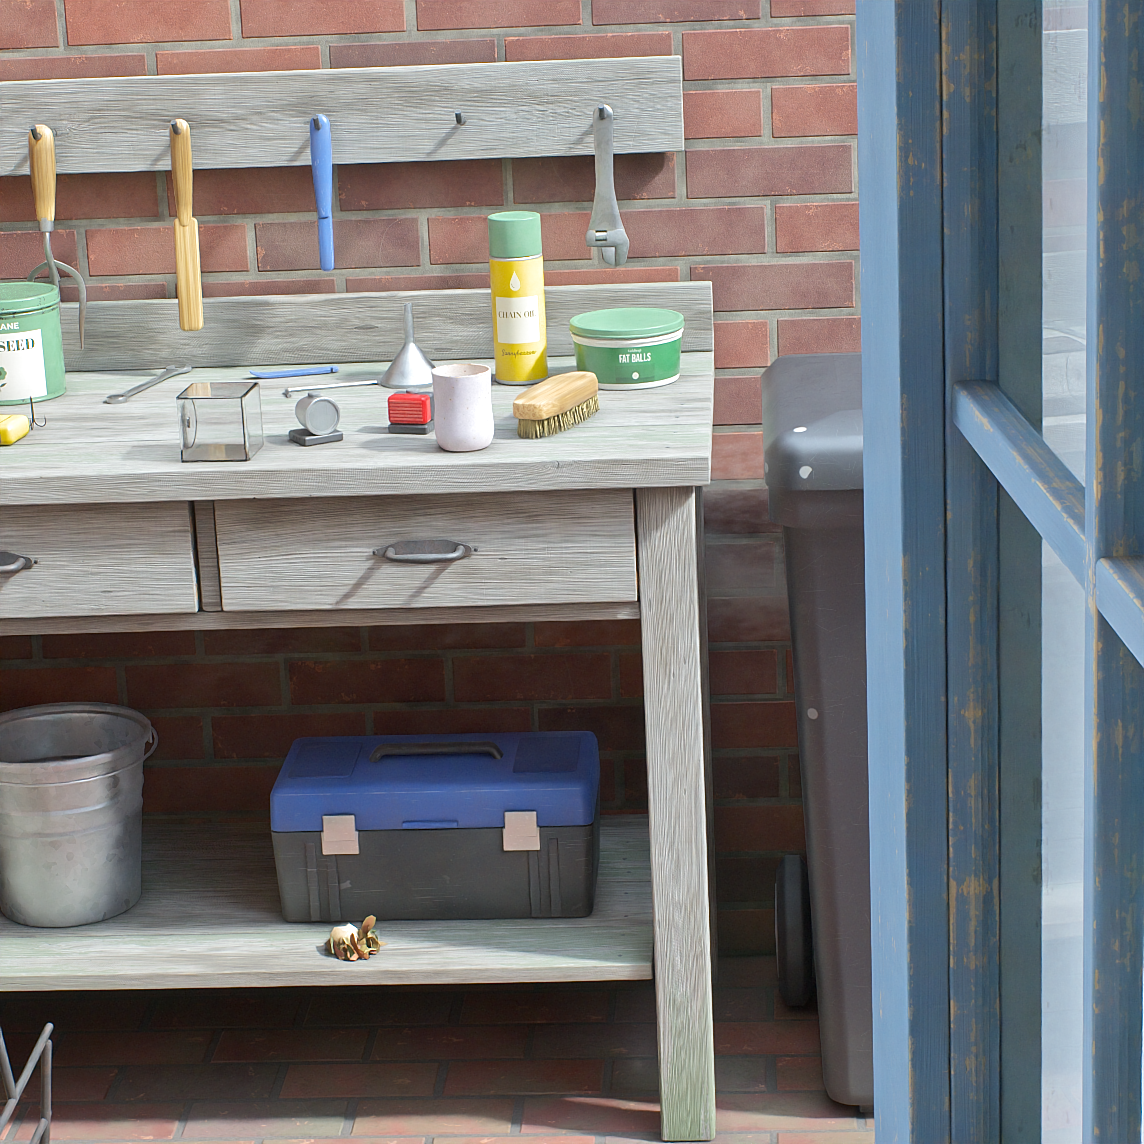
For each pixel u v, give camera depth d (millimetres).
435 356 3794
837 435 3240
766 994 3912
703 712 3835
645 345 3556
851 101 3699
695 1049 3475
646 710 3358
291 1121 3611
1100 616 899
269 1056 3793
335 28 3710
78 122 3739
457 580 3317
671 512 3290
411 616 3348
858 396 3365
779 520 3266
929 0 1100
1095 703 908
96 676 3975
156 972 3499
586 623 3914
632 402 3510
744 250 3760
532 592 3316
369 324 3788
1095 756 912
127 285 3819
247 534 3316
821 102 3702
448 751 3641
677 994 3456
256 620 3360
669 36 3689
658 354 3568
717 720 3942
